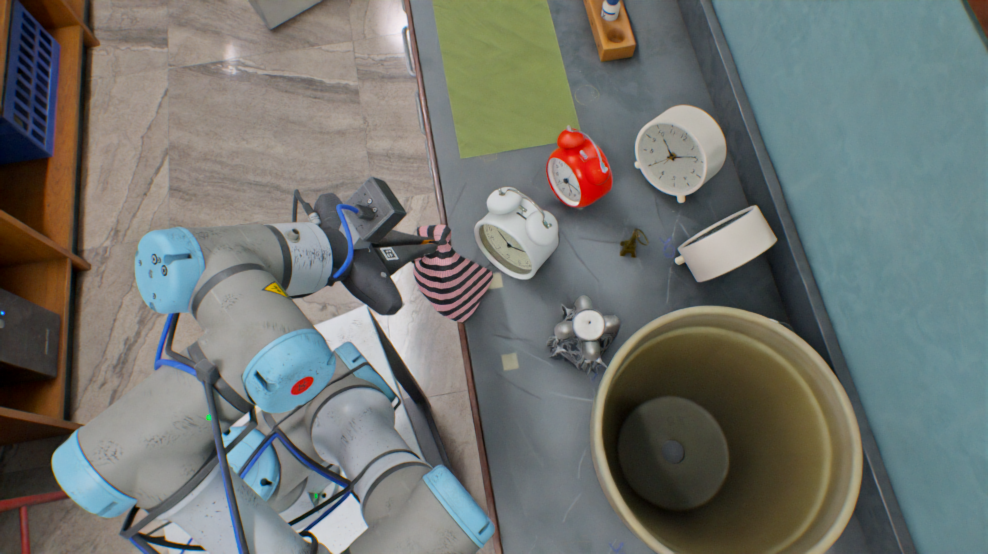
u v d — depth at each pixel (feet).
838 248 2.447
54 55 6.438
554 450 2.629
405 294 5.979
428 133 3.147
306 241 1.778
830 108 2.348
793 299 2.730
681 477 2.551
